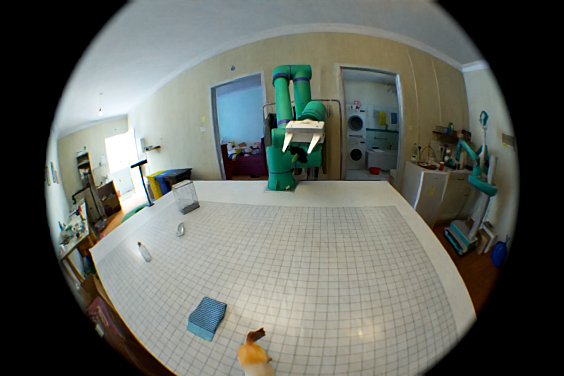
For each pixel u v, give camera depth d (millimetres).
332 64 1494
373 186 981
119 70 787
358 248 486
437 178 1170
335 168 2000
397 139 4026
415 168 1409
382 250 446
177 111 2245
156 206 909
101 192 2046
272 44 1533
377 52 1230
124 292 218
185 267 430
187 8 514
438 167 1315
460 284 141
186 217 769
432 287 215
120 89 1280
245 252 528
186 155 2532
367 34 1133
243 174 4578
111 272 261
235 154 4270
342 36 1269
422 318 146
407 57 1084
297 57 1557
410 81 1239
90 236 1005
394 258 393
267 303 327
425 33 530
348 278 375
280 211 798
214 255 507
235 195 1030
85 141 1281
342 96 1626
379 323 203
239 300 333
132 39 449
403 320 177
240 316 282
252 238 606
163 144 2611
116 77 874
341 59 1432
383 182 1029
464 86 726
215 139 2267
